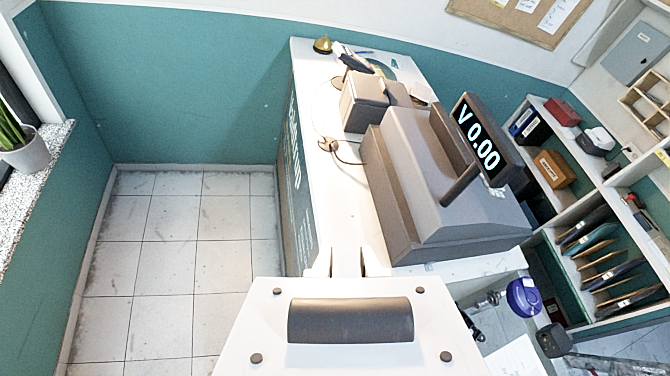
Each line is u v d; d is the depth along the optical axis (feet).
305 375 0.379
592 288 4.458
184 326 4.000
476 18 3.957
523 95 5.593
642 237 3.629
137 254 4.413
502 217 1.950
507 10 3.908
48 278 3.060
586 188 5.276
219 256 4.827
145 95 4.077
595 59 4.911
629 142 4.429
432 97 3.782
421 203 1.867
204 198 5.410
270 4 3.418
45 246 3.042
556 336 1.858
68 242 3.542
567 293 5.570
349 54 2.940
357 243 2.137
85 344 3.425
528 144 6.070
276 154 5.833
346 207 2.308
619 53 4.370
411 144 2.057
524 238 2.227
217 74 4.095
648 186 4.168
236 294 4.527
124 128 4.475
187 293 4.304
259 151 5.665
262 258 5.027
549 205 6.126
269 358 0.407
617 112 4.642
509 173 1.266
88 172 4.123
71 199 3.646
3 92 2.700
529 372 1.816
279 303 0.535
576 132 5.171
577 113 5.421
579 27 4.324
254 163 5.927
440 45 4.356
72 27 2.999
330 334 0.438
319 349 0.427
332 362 0.402
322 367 0.393
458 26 4.102
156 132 4.715
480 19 3.977
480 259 2.342
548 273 6.066
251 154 5.690
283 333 0.459
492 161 1.343
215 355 3.892
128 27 3.204
